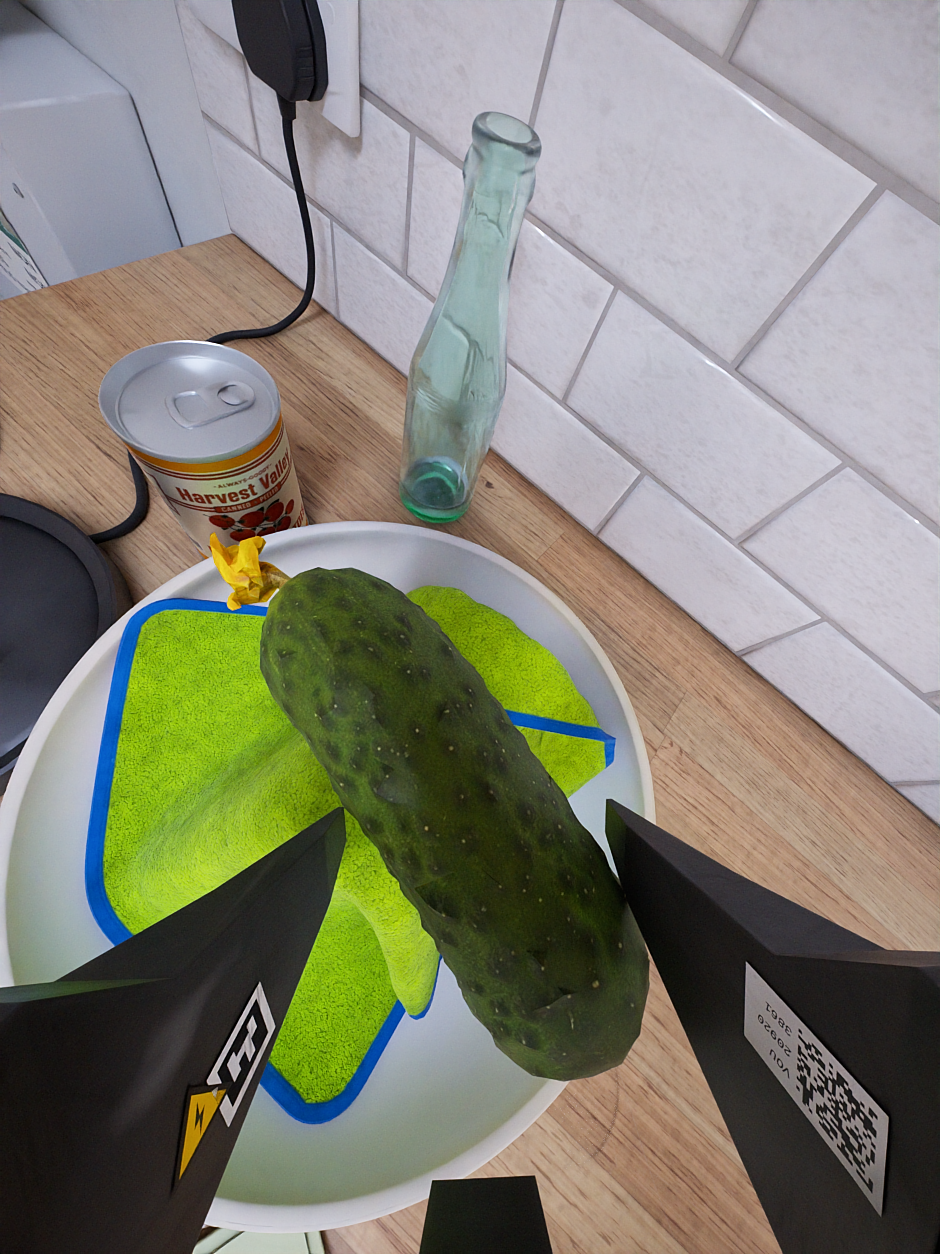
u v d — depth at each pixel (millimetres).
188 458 182
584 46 178
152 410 193
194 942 64
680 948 81
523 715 177
